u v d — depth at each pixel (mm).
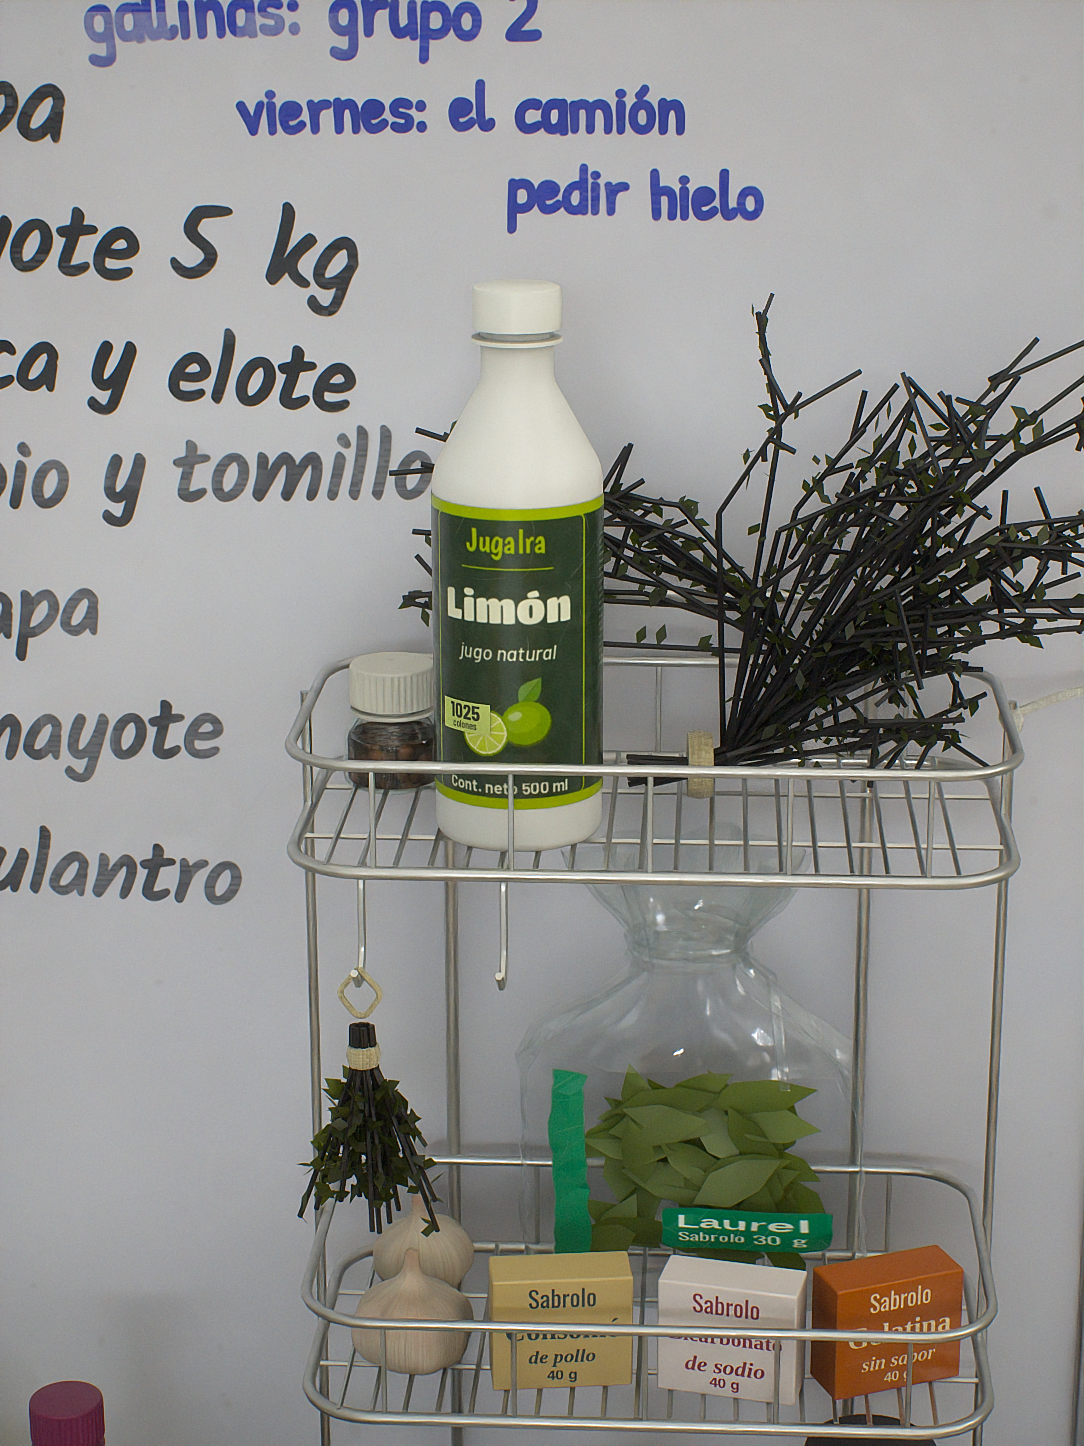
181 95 1211
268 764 1295
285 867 1309
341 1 1196
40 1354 1388
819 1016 1316
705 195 1211
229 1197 1358
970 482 1241
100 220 1228
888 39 1189
